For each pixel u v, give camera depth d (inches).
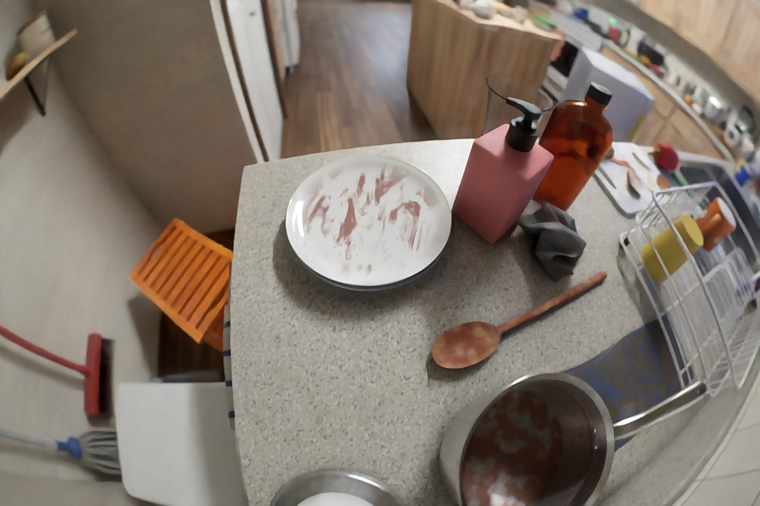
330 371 11.47
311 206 14.94
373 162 16.45
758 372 5.56
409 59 84.05
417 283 13.73
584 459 7.42
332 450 9.70
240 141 39.23
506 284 13.75
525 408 10.36
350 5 174.82
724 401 6.73
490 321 12.74
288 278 13.70
